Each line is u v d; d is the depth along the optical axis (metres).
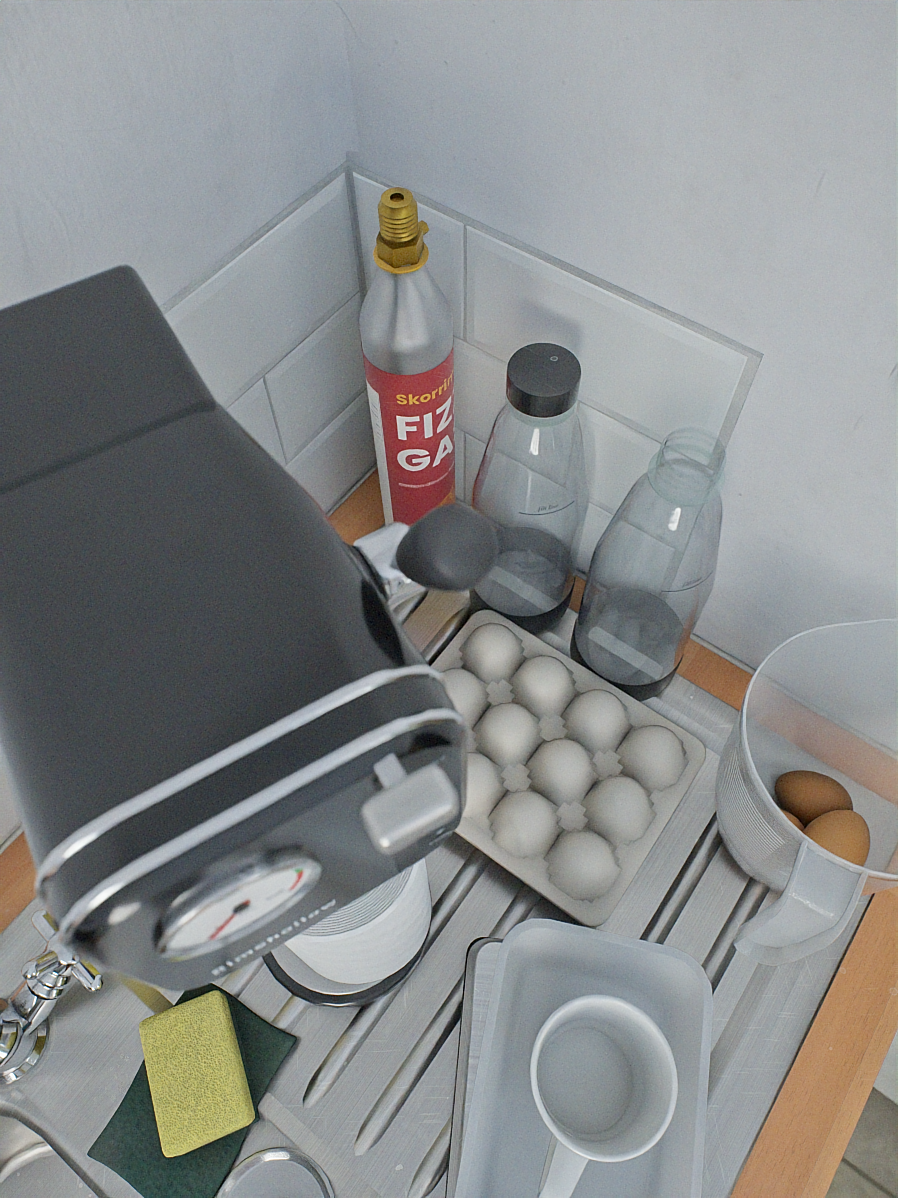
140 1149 0.569
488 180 0.539
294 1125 0.585
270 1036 0.600
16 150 0.410
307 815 0.249
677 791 0.653
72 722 0.253
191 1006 0.580
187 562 0.280
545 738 0.676
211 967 0.317
